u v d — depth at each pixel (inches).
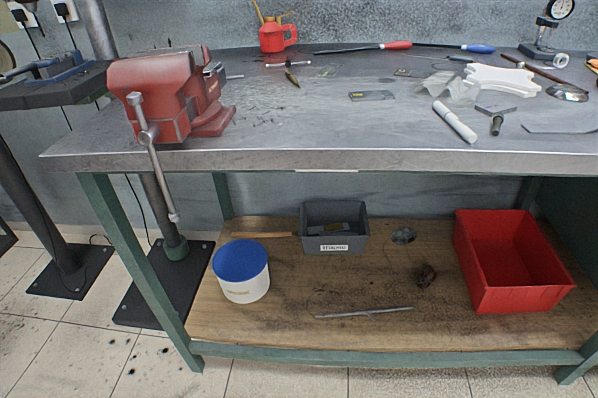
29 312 50.86
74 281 55.39
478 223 47.02
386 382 40.26
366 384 40.29
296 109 22.55
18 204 46.39
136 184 56.95
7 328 48.31
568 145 17.09
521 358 34.09
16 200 45.90
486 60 31.83
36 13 39.58
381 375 41.09
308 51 36.44
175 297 51.03
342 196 54.29
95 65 32.73
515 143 17.47
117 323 48.33
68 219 64.90
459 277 43.58
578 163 16.69
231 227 54.87
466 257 42.56
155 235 64.36
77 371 42.50
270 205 56.90
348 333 38.34
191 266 56.28
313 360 36.82
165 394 40.09
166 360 44.09
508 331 36.29
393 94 24.07
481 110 20.89
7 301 52.86
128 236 27.36
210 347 38.38
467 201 52.44
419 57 32.55
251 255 42.50
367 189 52.97
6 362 43.64
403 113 21.19
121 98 16.80
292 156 18.43
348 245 47.42
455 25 36.70
